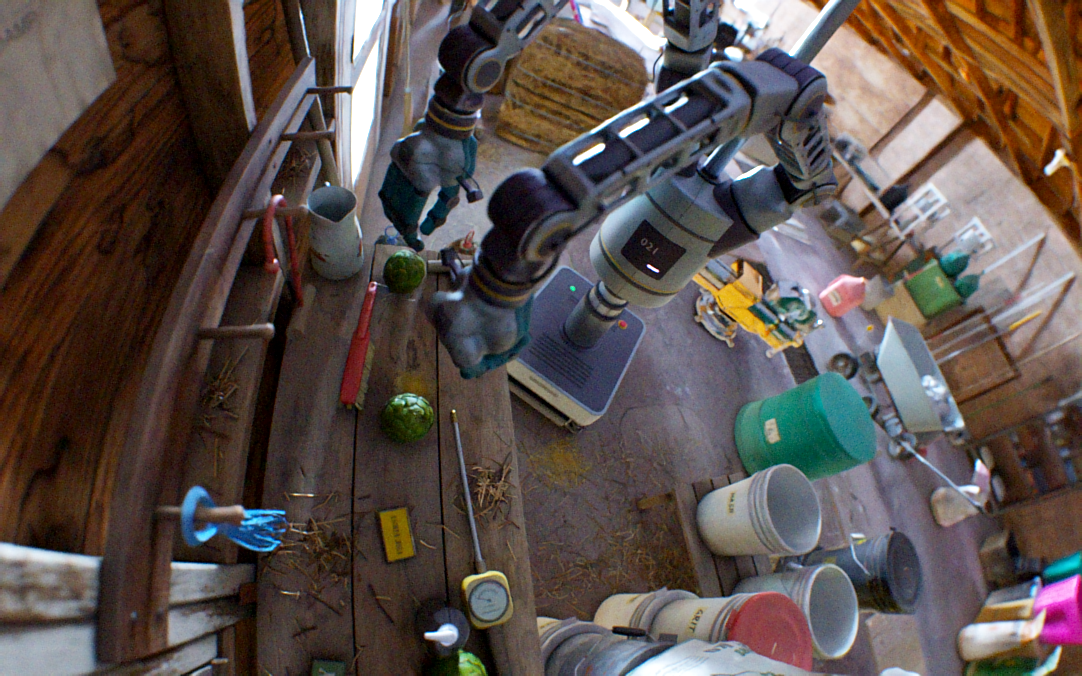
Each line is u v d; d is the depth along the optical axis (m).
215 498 0.459
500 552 0.686
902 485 2.553
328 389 0.717
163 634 0.226
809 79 0.405
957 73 2.483
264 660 0.455
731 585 1.298
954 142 3.744
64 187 0.211
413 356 0.822
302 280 0.807
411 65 2.912
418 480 0.699
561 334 1.622
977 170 3.515
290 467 0.621
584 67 2.239
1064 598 1.563
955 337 3.870
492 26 0.432
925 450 2.798
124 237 0.311
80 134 0.214
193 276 0.326
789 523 1.251
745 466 1.997
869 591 1.054
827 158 0.668
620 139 0.378
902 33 2.614
